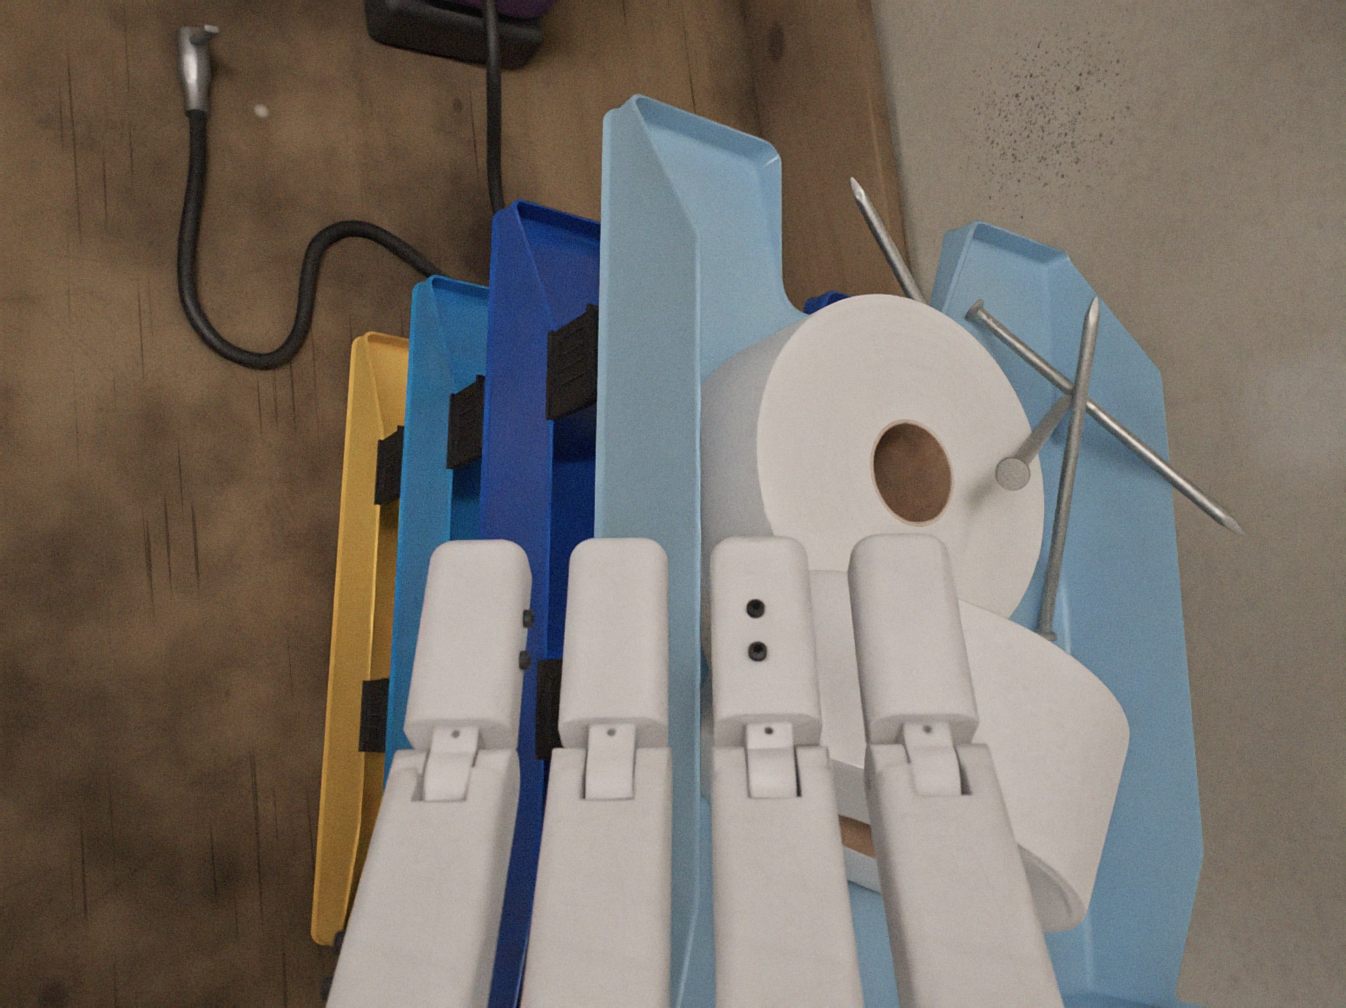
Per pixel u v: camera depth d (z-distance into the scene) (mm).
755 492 361
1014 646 309
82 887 548
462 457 503
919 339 404
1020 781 295
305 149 677
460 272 721
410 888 123
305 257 658
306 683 623
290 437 642
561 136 783
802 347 376
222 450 620
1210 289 617
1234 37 602
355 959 116
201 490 610
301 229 667
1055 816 299
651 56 842
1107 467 511
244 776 597
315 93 686
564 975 114
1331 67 562
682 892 323
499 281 492
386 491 585
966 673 145
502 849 133
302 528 637
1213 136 613
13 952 528
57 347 582
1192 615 632
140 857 564
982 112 743
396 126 713
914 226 796
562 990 113
